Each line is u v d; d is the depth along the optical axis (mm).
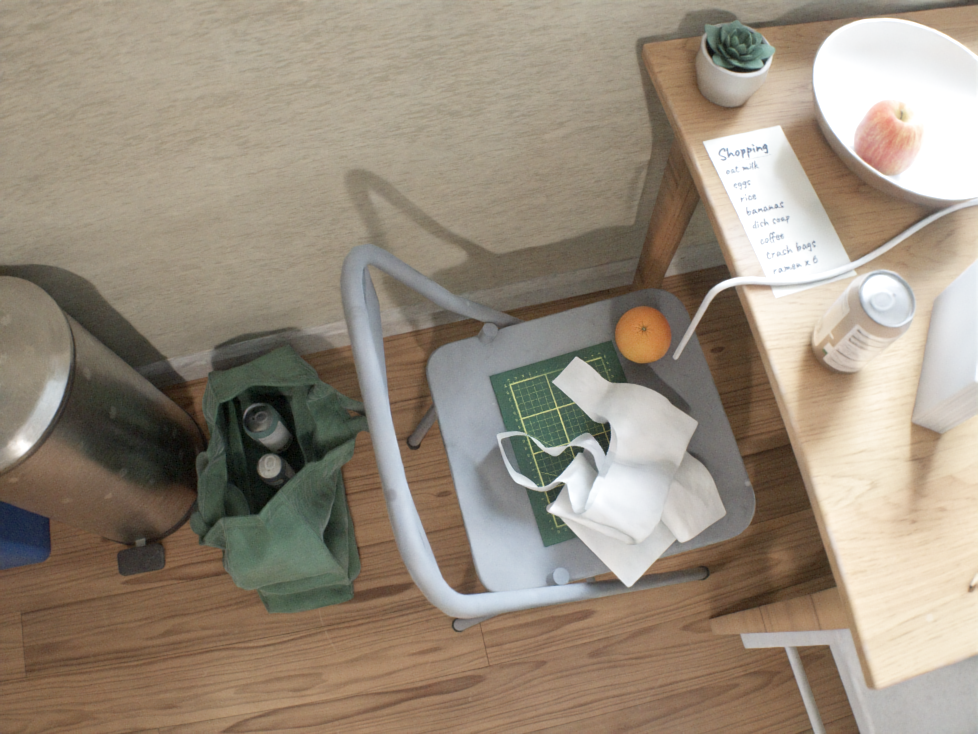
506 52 928
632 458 992
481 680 1355
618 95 1052
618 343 1045
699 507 974
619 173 1241
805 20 967
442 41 887
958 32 918
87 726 1334
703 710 1320
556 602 912
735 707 1319
